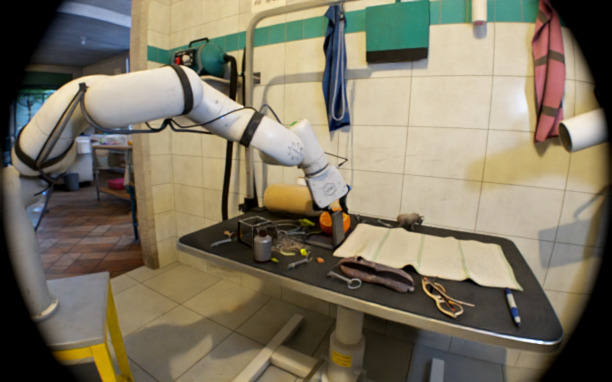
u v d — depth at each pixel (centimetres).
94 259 185.5
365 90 113.8
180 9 156.9
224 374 100.0
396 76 107.1
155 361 102.6
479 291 55.9
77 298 54.1
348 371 86.6
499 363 102.7
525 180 91.2
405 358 110.6
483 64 92.0
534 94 85.6
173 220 188.4
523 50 84.8
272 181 143.2
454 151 101.5
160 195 177.1
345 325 85.5
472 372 100.1
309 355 112.7
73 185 396.9
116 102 39.6
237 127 55.1
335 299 56.3
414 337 119.5
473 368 102.2
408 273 64.5
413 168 109.6
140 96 41.0
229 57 127.2
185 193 177.6
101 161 643.0
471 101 96.0
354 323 85.0
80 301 53.3
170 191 184.0
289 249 76.7
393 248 78.4
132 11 151.4
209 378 97.4
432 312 49.2
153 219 175.1
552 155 85.8
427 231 94.9
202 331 123.9
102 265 178.0
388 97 109.9
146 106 42.0
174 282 165.3
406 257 72.5
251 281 161.6
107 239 223.7
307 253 74.5
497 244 82.7
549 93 77.9
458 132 99.8
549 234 89.4
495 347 103.0
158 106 42.9
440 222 107.7
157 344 112.3
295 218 104.7
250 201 114.9
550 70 76.4
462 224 103.9
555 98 76.5
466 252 75.8
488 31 89.1
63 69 681.4
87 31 451.4
